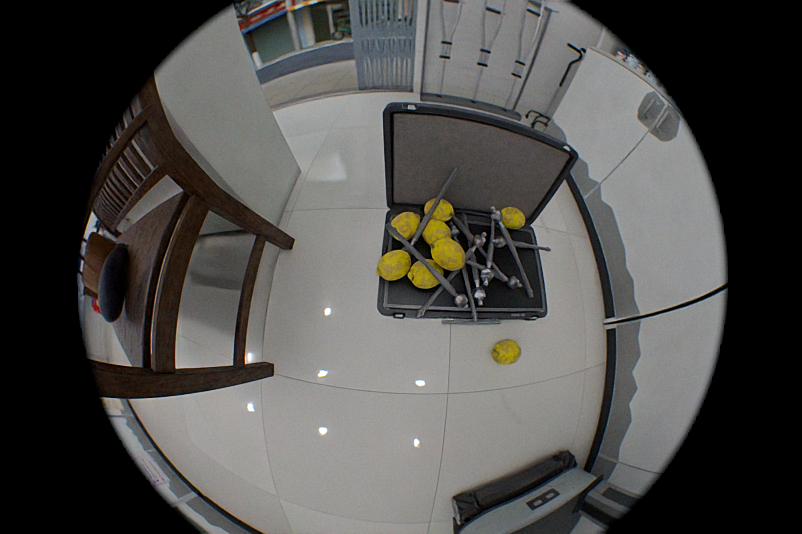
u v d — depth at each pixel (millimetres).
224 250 601
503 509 211
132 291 121
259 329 518
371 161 727
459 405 469
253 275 423
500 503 258
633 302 368
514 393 474
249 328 517
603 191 485
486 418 454
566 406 444
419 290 510
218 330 506
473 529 181
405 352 515
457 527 237
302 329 526
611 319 485
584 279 589
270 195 546
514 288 500
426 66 765
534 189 467
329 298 555
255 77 246
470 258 524
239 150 341
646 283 308
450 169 459
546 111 811
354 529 283
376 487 374
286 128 859
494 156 401
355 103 928
